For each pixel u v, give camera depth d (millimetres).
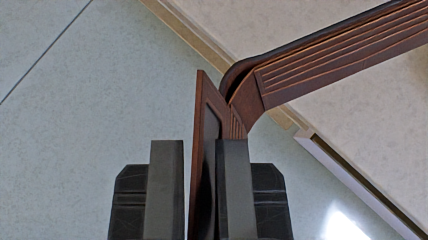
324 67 243
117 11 1070
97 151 1068
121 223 164
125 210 168
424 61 550
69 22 1070
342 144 549
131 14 1070
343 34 220
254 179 177
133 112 1069
